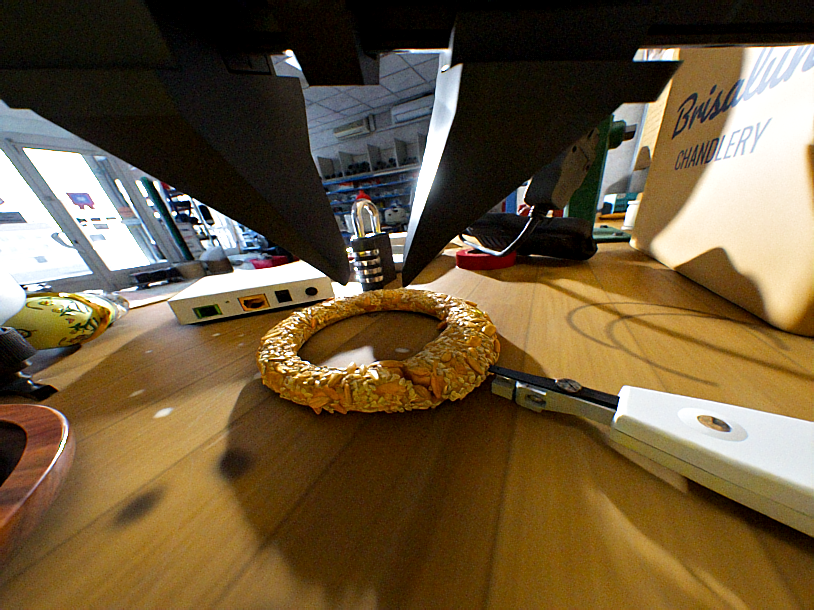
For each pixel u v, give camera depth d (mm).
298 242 73
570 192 184
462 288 215
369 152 4957
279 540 55
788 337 108
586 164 181
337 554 52
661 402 64
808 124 110
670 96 246
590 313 147
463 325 122
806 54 114
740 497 50
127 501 66
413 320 161
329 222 90
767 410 75
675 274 199
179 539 57
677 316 134
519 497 59
